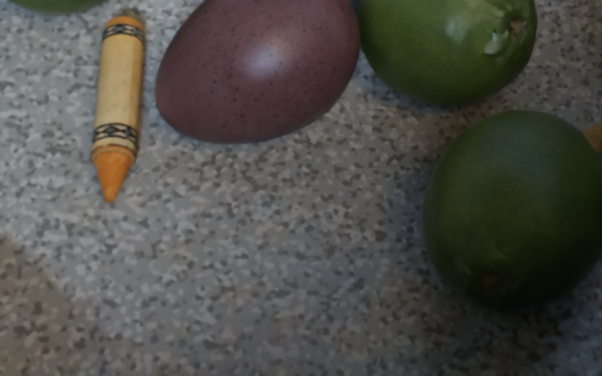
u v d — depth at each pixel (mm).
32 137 447
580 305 413
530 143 380
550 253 367
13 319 399
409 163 448
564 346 402
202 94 415
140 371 389
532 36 436
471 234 370
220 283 411
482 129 393
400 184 442
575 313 411
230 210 431
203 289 409
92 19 487
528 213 366
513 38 426
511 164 375
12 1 459
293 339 399
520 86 475
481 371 395
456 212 374
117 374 388
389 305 409
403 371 394
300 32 413
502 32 422
